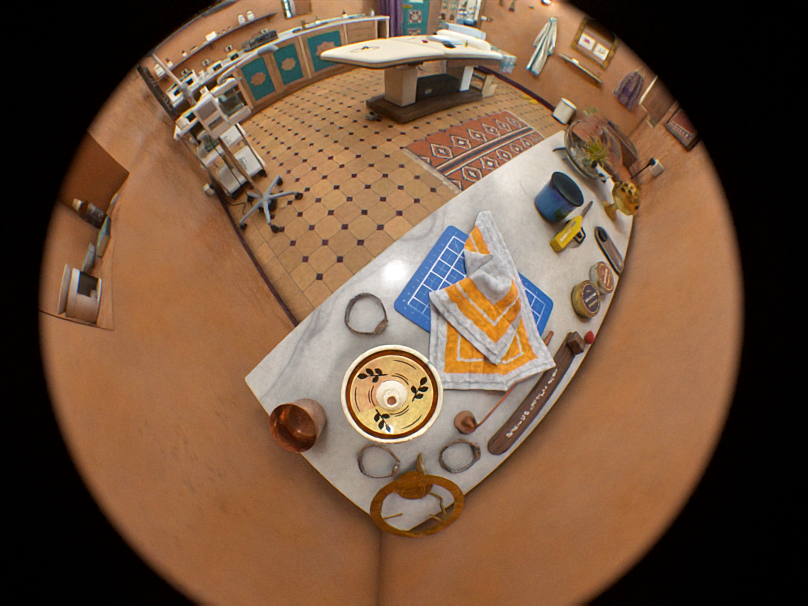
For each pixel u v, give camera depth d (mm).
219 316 460
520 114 1538
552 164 398
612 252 352
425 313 325
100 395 61
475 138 1388
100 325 124
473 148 1360
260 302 815
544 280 339
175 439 146
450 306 307
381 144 1364
